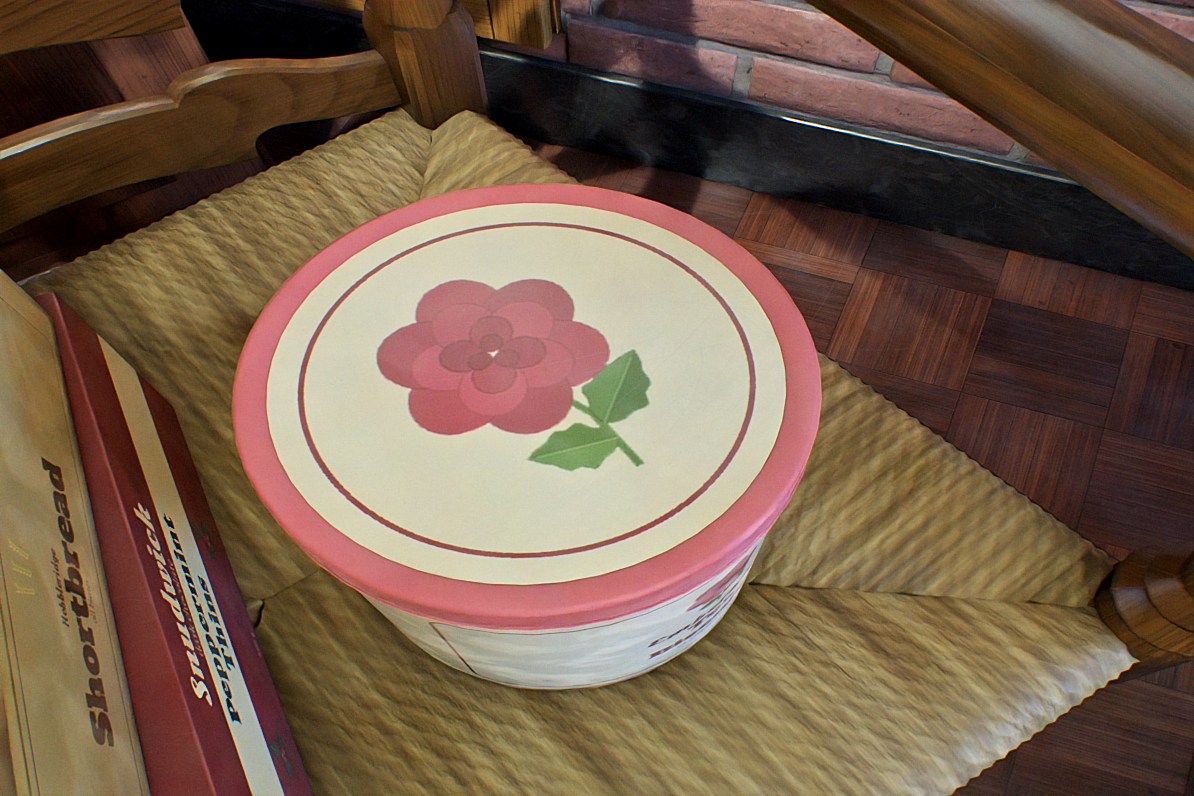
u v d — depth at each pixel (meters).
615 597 0.273
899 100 0.906
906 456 0.463
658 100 0.992
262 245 0.518
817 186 1.038
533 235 0.324
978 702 0.418
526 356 0.305
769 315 0.310
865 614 0.439
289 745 0.404
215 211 0.530
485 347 0.307
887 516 0.454
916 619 0.437
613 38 0.942
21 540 0.280
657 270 0.317
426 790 0.406
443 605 0.273
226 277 0.512
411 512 0.285
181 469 0.441
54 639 0.277
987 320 1.006
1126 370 0.979
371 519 0.284
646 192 1.081
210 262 0.516
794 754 0.409
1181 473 0.933
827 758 0.409
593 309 0.312
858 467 0.463
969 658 0.427
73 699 0.274
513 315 0.311
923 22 0.273
